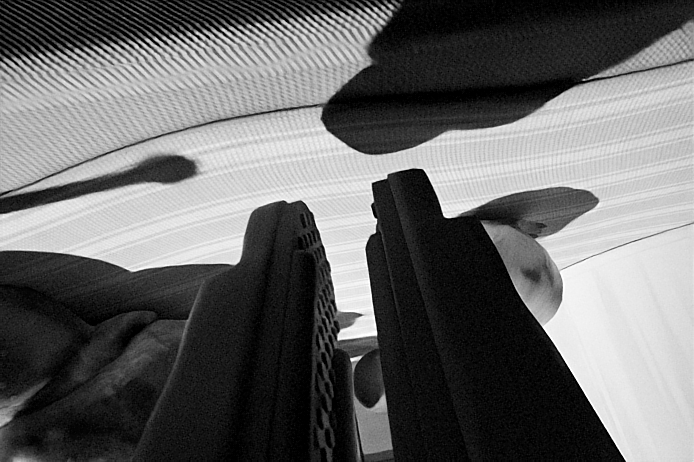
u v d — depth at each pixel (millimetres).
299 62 90
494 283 52
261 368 50
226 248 158
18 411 142
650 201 190
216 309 61
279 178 123
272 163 116
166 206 126
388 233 68
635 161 152
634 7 93
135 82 88
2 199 109
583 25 94
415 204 72
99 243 138
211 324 58
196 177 116
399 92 102
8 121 90
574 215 188
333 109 101
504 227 158
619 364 233
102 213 123
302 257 69
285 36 87
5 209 113
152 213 128
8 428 139
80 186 110
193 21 86
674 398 213
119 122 95
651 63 109
